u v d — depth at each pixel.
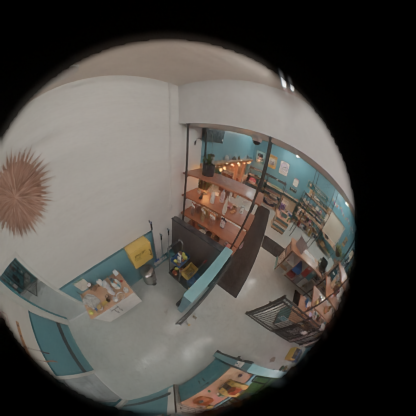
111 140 0.803
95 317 1.205
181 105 0.913
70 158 0.635
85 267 1.282
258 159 4.264
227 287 2.226
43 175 0.506
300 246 1.584
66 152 0.577
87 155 0.735
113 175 1.028
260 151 3.917
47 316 0.883
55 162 0.547
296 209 3.597
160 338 1.520
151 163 1.254
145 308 1.985
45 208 0.649
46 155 0.445
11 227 0.343
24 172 0.322
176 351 1.302
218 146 1.961
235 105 0.547
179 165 1.571
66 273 1.073
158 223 1.933
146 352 1.274
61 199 0.749
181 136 1.285
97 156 0.807
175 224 2.129
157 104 0.800
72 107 0.336
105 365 0.856
